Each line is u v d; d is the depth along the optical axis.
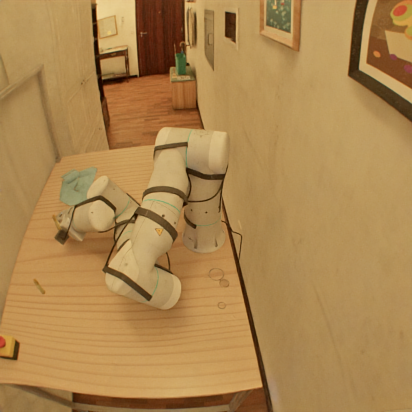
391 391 0.371
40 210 1.185
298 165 0.837
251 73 1.190
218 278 0.931
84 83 1.969
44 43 1.293
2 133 0.872
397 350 0.373
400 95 0.332
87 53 2.037
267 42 0.912
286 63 0.792
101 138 2.676
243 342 0.761
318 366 0.722
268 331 1.297
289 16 0.651
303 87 0.715
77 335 0.758
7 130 0.914
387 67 0.342
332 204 0.653
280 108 0.918
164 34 4.993
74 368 0.670
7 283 0.857
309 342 0.806
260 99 1.123
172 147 0.767
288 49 0.751
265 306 1.338
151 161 1.452
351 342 0.552
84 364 0.686
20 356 0.660
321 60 0.578
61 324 0.780
